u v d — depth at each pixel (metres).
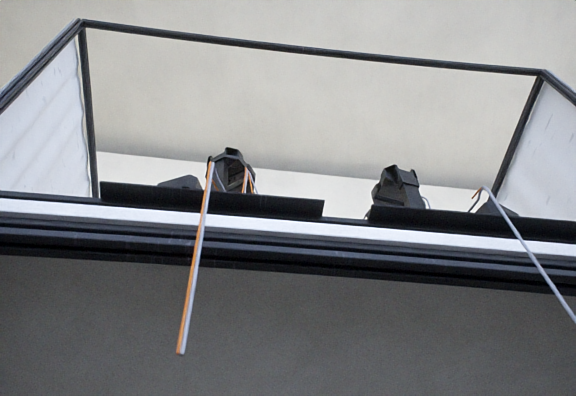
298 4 3.174
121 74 3.362
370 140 3.653
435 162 3.759
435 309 1.002
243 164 1.374
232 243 0.872
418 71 3.410
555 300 0.997
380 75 3.415
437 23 3.260
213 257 0.879
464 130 3.638
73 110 1.739
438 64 1.773
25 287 0.942
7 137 1.269
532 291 0.927
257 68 3.365
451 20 3.255
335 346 1.046
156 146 3.626
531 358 1.075
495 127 3.634
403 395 1.126
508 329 1.033
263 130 3.588
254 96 3.460
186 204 0.952
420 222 0.989
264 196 0.949
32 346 1.015
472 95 3.508
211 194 0.943
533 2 3.224
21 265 0.917
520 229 1.003
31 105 1.397
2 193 0.917
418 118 3.579
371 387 1.111
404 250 0.913
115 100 3.449
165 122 3.537
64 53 1.626
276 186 3.451
